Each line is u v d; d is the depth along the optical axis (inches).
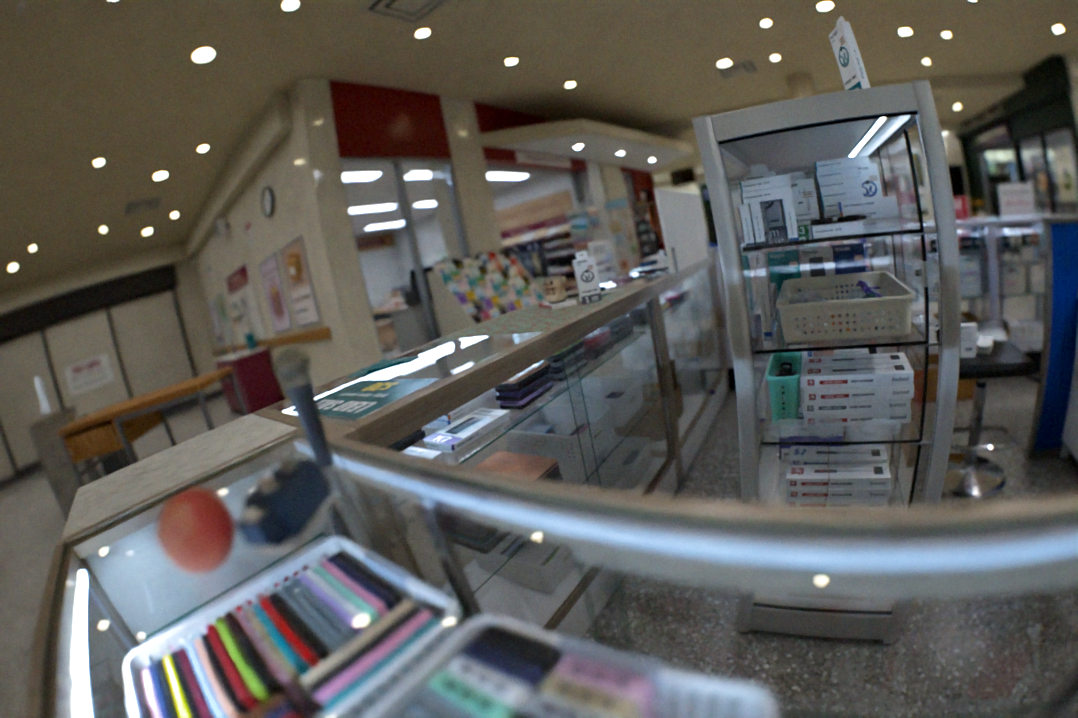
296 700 10.68
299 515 13.06
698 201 98.39
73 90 58.55
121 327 221.55
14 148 56.21
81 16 39.01
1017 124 180.72
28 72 38.72
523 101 216.59
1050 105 126.85
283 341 179.09
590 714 8.32
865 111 22.25
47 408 164.33
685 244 85.08
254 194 166.58
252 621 13.30
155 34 62.93
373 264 431.02
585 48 161.33
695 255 90.88
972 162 293.18
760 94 250.90
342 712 8.91
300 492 13.58
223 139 143.40
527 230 352.70
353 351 144.21
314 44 106.13
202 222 215.80
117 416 53.67
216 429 31.37
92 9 39.90
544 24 134.51
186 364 267.35
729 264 31.23
